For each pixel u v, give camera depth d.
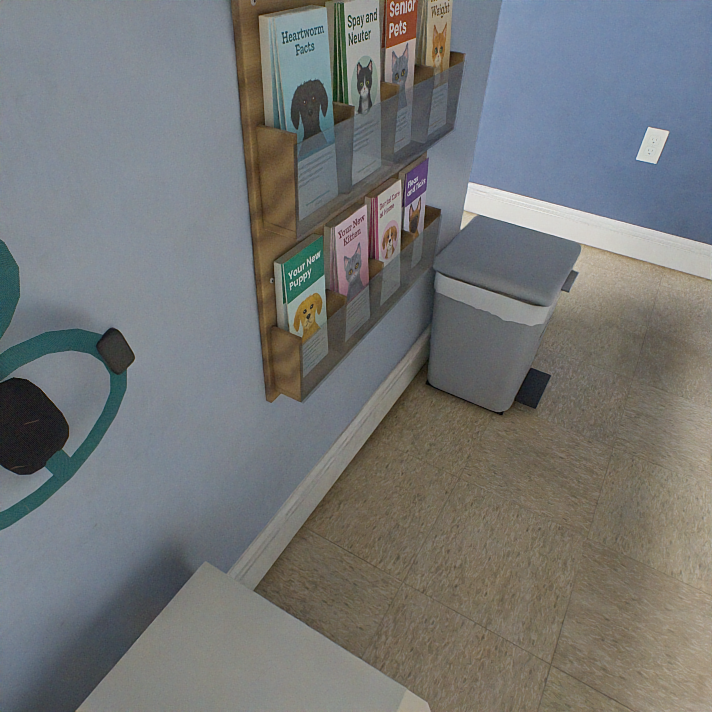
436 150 1.136
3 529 0.517
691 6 1.690
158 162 0.521
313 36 0.604
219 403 0.764
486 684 0.982
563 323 1.824
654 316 1.880
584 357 1.694
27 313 0.458
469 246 1.330
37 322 0.470
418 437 1.415
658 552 1.198
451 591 1.109
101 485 0.614
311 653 0.652
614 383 1.610
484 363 1.394
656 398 1.569
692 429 1.483
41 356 0.447
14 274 0.401
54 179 0.437
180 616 0.677
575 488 1.317
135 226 0.525
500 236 1.376
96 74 0.436
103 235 0.496
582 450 1.409
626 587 1.133
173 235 0.572
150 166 0.515
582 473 1.352
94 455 0.587
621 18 1.792
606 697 0.975
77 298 0.496
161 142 0.516
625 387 1.599
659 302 1.947
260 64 0.575
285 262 0.729
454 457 1.371
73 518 0.594
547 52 1.950
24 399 0.444
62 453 0.500
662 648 1.044
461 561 1.160
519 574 1.144
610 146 2.014
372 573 1.130
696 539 1.227
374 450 1.376
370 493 1.278
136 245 0.534
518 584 1.127
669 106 1.858
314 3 0.615
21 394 0.440
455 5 0.966
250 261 0.707
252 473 0.932
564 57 1.933
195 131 0.547
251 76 0.570
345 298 0.853
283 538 1.132
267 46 0.559
